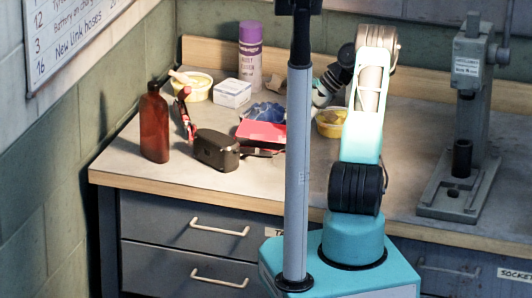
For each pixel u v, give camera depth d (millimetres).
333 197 3471
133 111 4304
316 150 4067
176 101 4216
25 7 3511
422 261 3771
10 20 3475
